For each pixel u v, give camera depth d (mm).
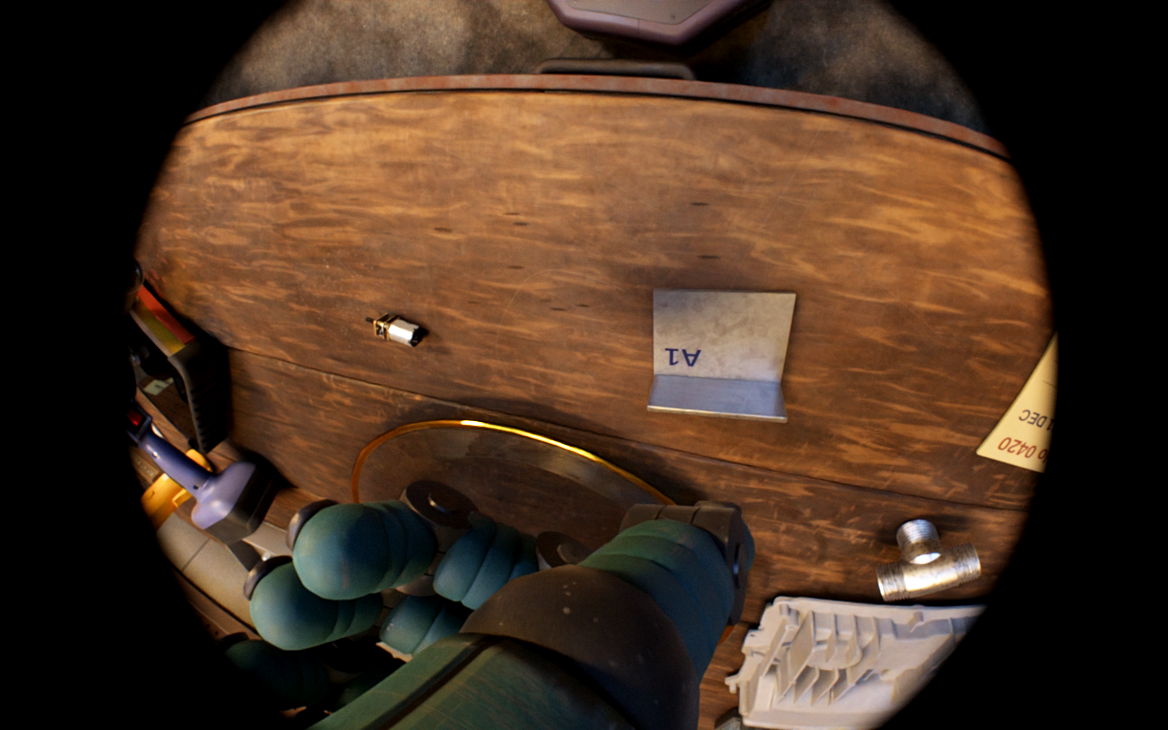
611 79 147
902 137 129
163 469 319
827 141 137
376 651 71
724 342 187
